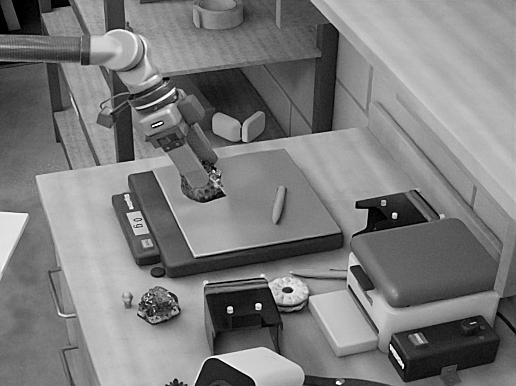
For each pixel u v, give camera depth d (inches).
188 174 58.29
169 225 71.19
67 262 70.17
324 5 58.55
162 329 64.80
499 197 43.61
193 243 69.08
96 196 76.61
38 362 109.85
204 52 89.34
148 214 72.24
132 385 60.72
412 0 58.75
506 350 63.44
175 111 56.99
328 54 89.83
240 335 64.44
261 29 93.22
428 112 48.57
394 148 80.51
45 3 132.00
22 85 159.98
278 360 55.49
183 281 68.70
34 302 117.92
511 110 48.52
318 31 89.16
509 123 47.52
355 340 62.63
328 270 68.92
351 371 61.91
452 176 73.81
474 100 49.24
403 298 60.03
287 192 74.07
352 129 84.83
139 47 55.76
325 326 63.82
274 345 63.46
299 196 73.68
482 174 44.67
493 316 63.69
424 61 52.47
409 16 56.93
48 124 150.31
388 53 53.13
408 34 55.03
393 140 80.37
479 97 49.49
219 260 68.58
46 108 154.13
